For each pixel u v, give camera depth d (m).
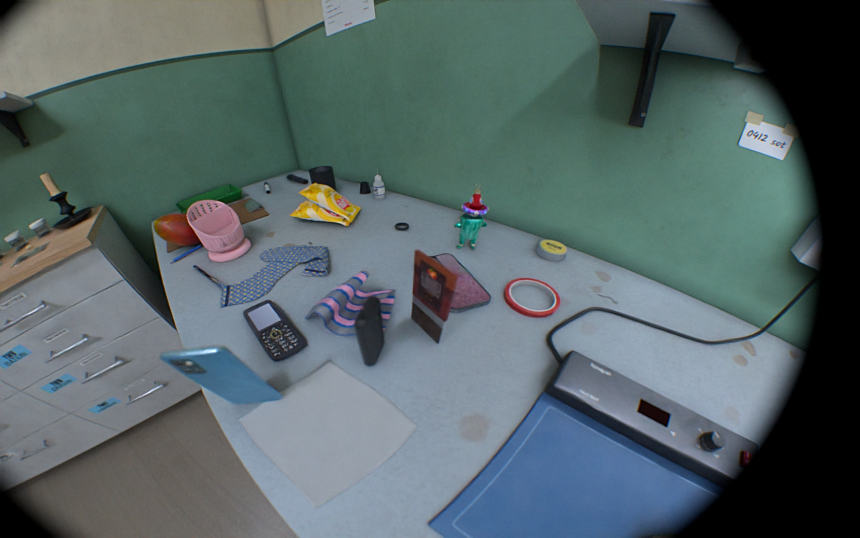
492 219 0.612
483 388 0.272
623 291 0.361
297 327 0.385
